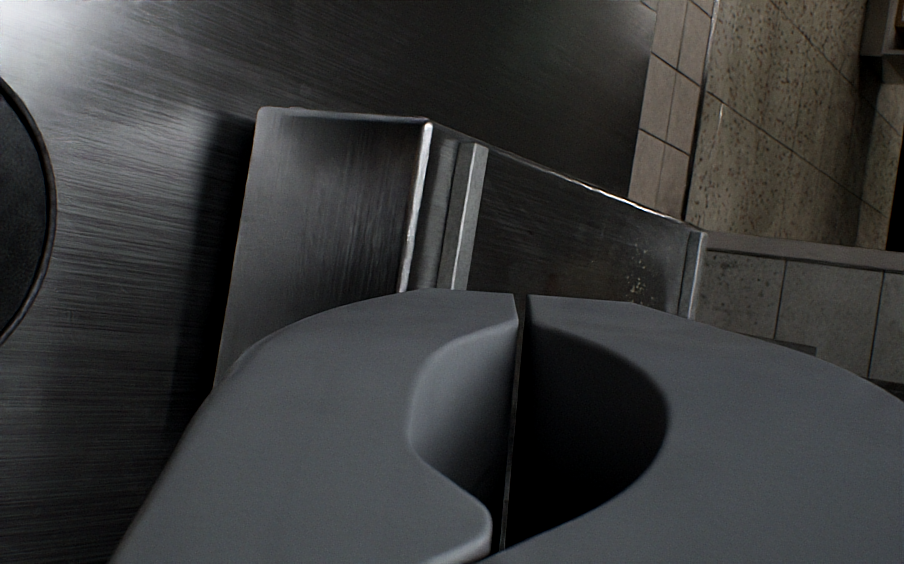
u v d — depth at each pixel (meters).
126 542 0.078
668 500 0.087
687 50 3.405
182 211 0.508
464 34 0.680
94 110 0.462
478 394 0.127
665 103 3.318
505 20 0.717
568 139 0.808
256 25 0.533
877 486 0.092
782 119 4.245
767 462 0.094
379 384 0.104
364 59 0.603
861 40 5.025
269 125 0.515
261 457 0.089
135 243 0.488
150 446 0.510
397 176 0.481
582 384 0.125
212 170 0.521
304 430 0.094
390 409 0.099
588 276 0.622
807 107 4.488
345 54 0.590
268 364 0.107
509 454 0.571
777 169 4.270
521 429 0.143
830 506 0.088
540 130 0.772
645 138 3.230
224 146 0.525
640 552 0.080
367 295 0.482
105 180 0.471
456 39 0.674
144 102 0.483
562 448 0.130
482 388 0.128
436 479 0.088
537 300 0.152
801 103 4.415
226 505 0.083
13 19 0.426
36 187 0.341
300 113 0.508
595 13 0.818
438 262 0.495
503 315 0.137
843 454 0.096
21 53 0.430
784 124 4.272
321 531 0.080
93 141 0.463
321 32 0.572
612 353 0.119
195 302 0.522
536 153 0.772
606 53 0.841
